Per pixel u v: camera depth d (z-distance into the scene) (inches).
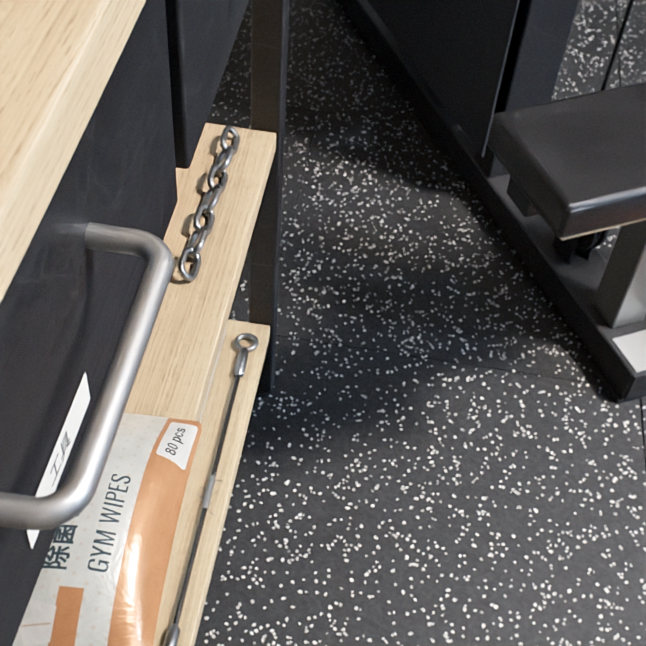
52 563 25.49
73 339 15.63
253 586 45.47
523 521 48.53
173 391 31.39
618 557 47.63
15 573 14.66
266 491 48.69
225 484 42.32
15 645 24.94
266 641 43.87
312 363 54.02
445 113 65.17
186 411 30.93
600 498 49.67
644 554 47.83
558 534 48.20
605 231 54.33
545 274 57.48
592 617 45.59
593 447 51.62
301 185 63.31
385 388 53.23
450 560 46.93
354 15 74.13
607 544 48.04
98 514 26.24
